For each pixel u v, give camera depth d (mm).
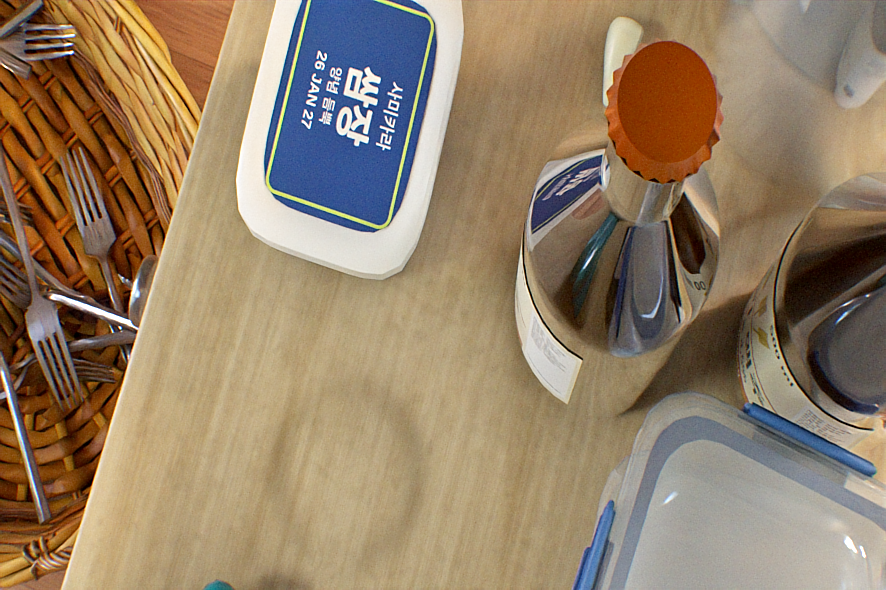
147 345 719
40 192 1320
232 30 740
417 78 672
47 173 1325
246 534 707
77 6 1351
